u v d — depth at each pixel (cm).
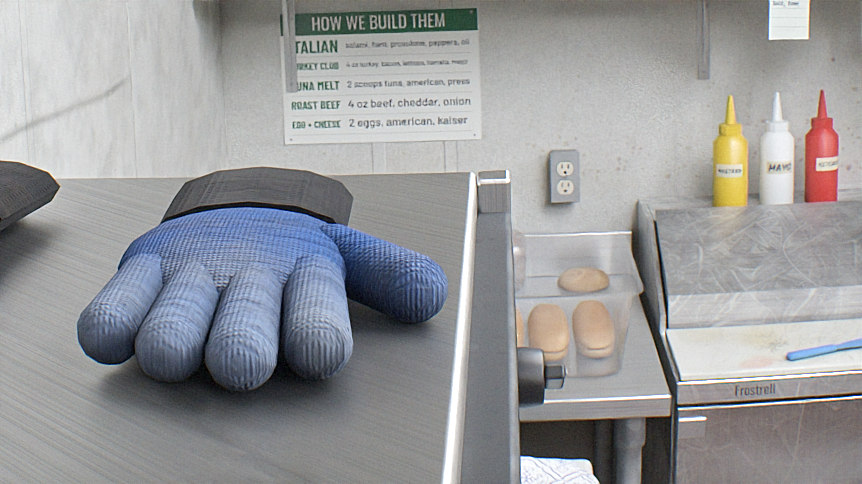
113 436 49.3
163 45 255.8
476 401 57.0
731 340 247.4
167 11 259.8
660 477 254.6
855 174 297.1
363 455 46.9
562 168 299.5
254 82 309.6
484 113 304.8
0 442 48.7
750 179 299.8
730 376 231.7
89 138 207.1
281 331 55.4
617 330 264.1
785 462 232.8
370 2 305.3
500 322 67.2
